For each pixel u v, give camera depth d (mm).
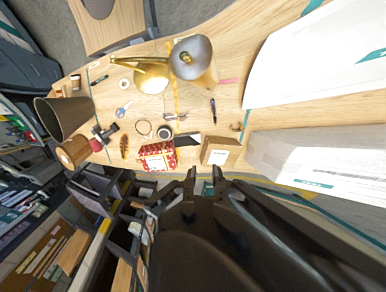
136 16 352
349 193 322
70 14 1176
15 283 1644
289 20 292
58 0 1169
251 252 53
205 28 324
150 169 603
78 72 579
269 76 304
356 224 1261
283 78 294
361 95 326
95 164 2409
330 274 56
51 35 1381
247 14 298
